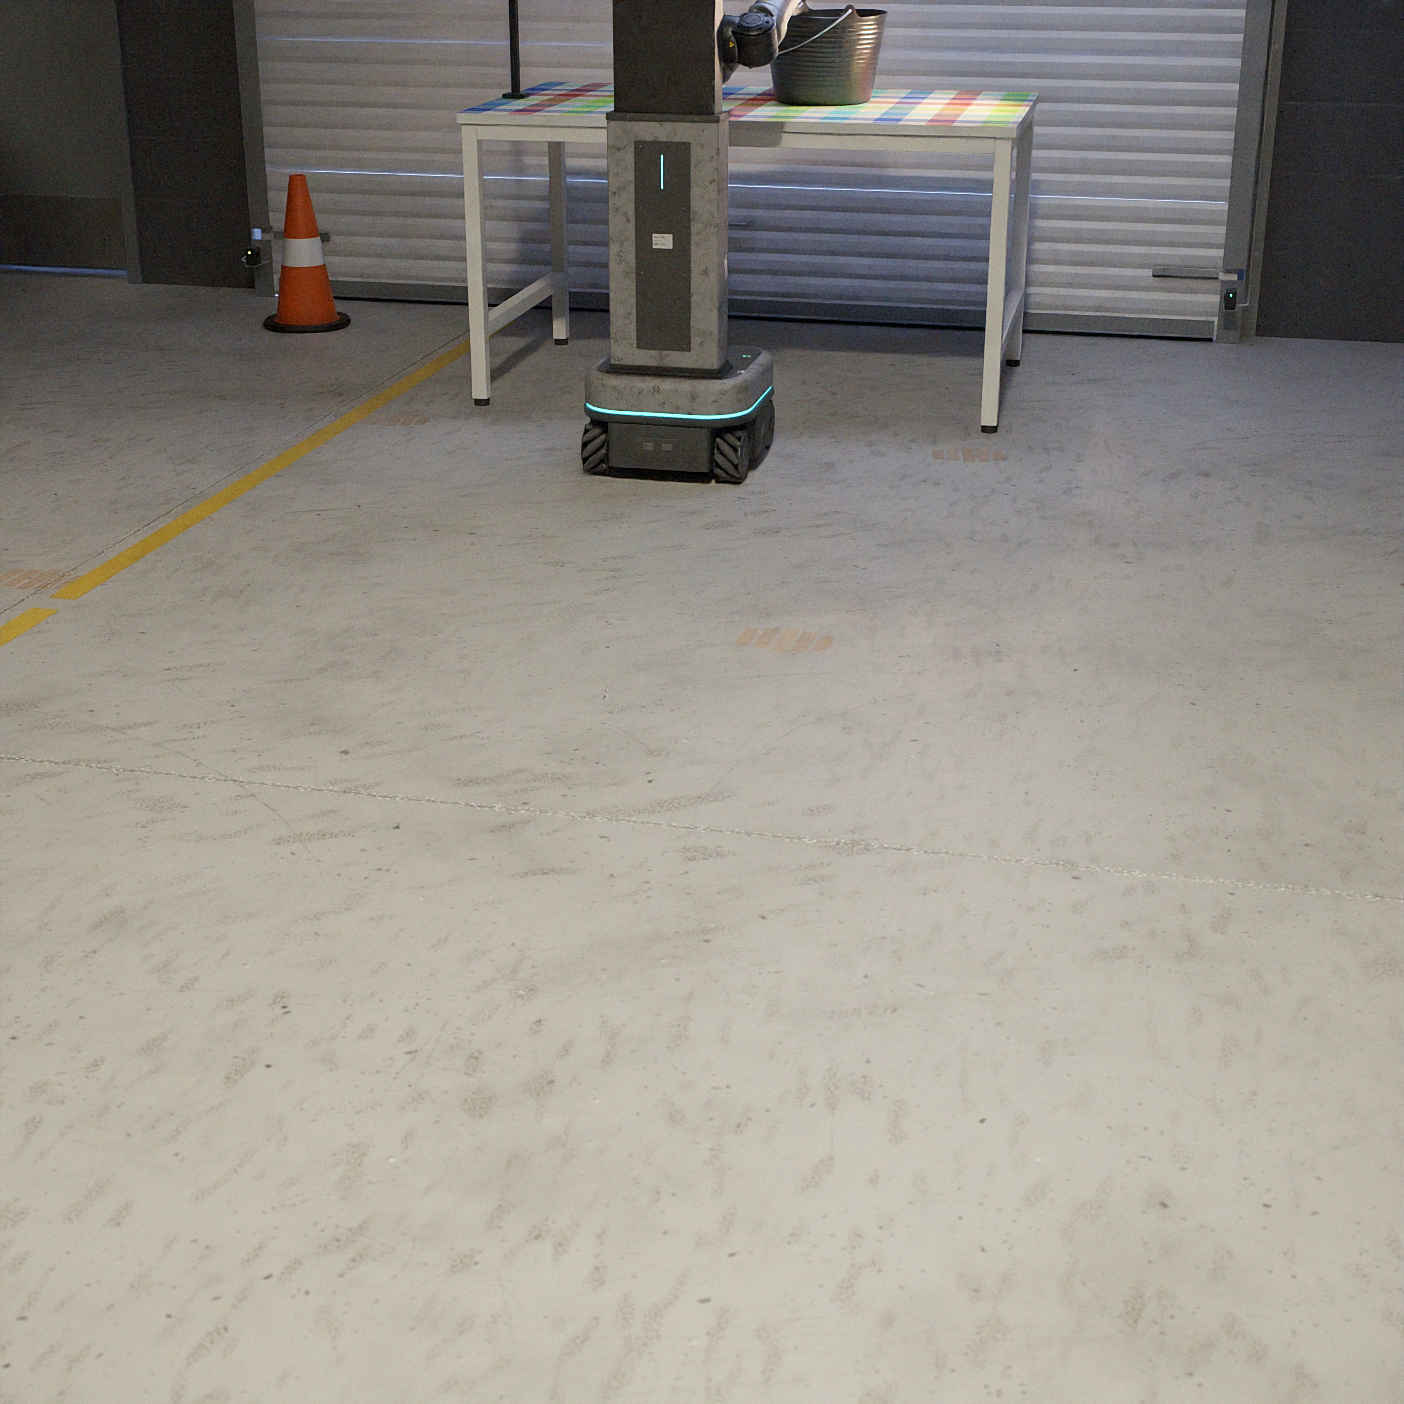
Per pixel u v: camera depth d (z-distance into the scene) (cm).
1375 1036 260.6
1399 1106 245.9
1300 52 614.2
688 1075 252.1
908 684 372.1
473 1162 235.2
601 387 486.9
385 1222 224.8
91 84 722.4
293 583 424.1
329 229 692.1
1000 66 625.7
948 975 274.8
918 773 335.7
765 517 467.0
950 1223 224.7
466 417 551.0
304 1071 252.9
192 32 689.9
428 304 691.9
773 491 486.3
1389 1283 215.2
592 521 464.1
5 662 382.1
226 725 354.3
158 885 298.9
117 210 736.7
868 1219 225.4
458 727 353.5
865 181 647.0
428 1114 244.2
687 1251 220.1
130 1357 204.5
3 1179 232.1
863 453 517.6
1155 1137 239.9
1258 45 604.2
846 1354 205.0
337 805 324.2
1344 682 373.1
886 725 354.4
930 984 272.6
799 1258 219.1
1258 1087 249.7
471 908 292.3
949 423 545.4
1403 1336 207.5
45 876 301.5
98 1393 199.7
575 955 279.8
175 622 402.3
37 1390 200.1
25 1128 241.5
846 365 608.2
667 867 304.3
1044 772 336.1
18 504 476.1
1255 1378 201.7
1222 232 627.1
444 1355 204.8
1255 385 585.2
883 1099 247.2
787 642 392.1
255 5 672.7
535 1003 268.0
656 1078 251.5
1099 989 271.4
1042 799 326.4
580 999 268.9
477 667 379.9
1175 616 405.8
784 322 665.1
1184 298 636.7
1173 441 528.5
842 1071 253.0
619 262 480.2
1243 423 545.5
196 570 431.8
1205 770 336.9
